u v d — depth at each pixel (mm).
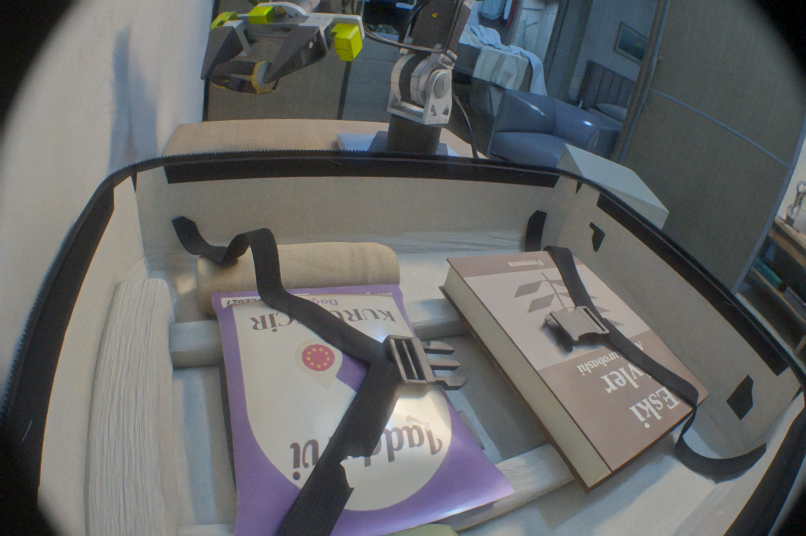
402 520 161
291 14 301
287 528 135
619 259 397
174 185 271
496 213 421
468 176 379
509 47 2813
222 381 215
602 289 337
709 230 1509
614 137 2068
